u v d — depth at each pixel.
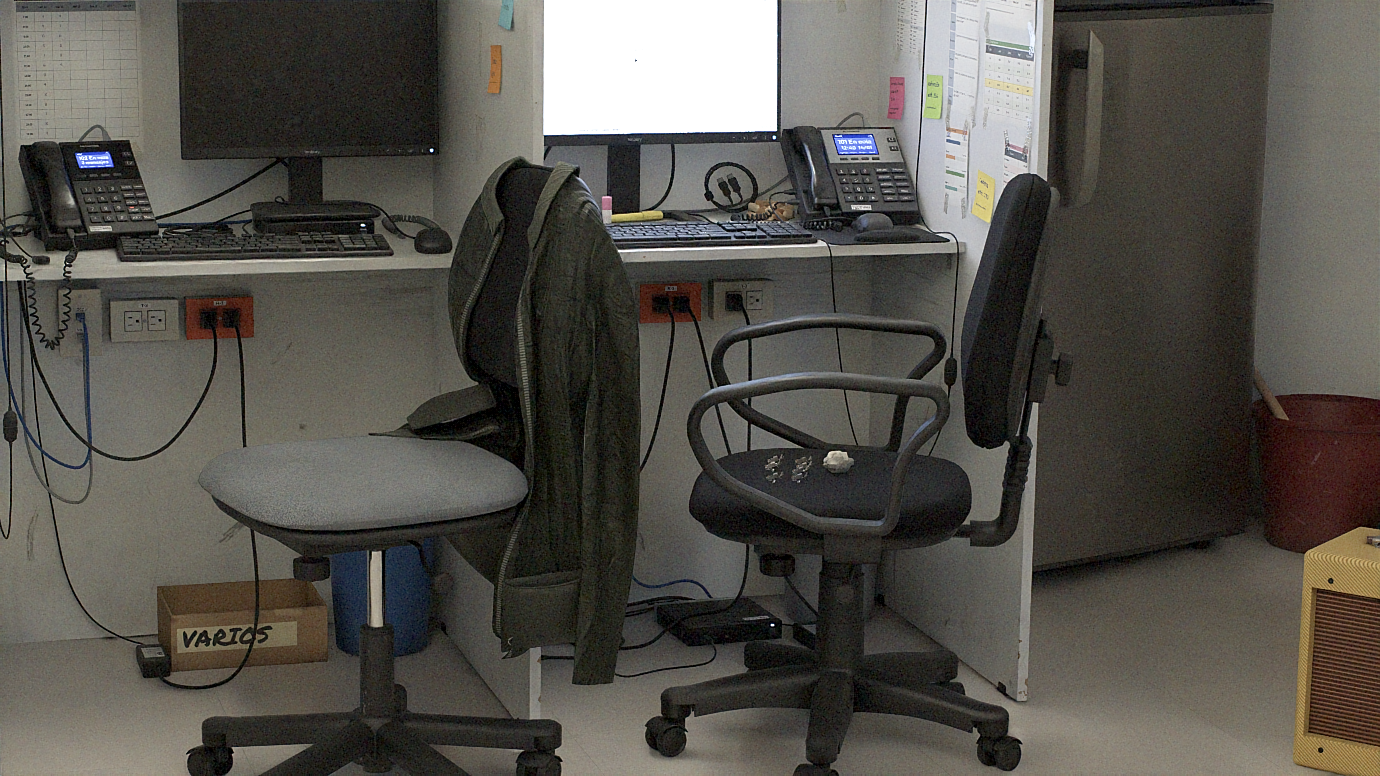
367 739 4.331
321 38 4.960
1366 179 6.102
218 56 4.914
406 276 5.254
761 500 4.342
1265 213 6.210
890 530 4.336
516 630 4.298
